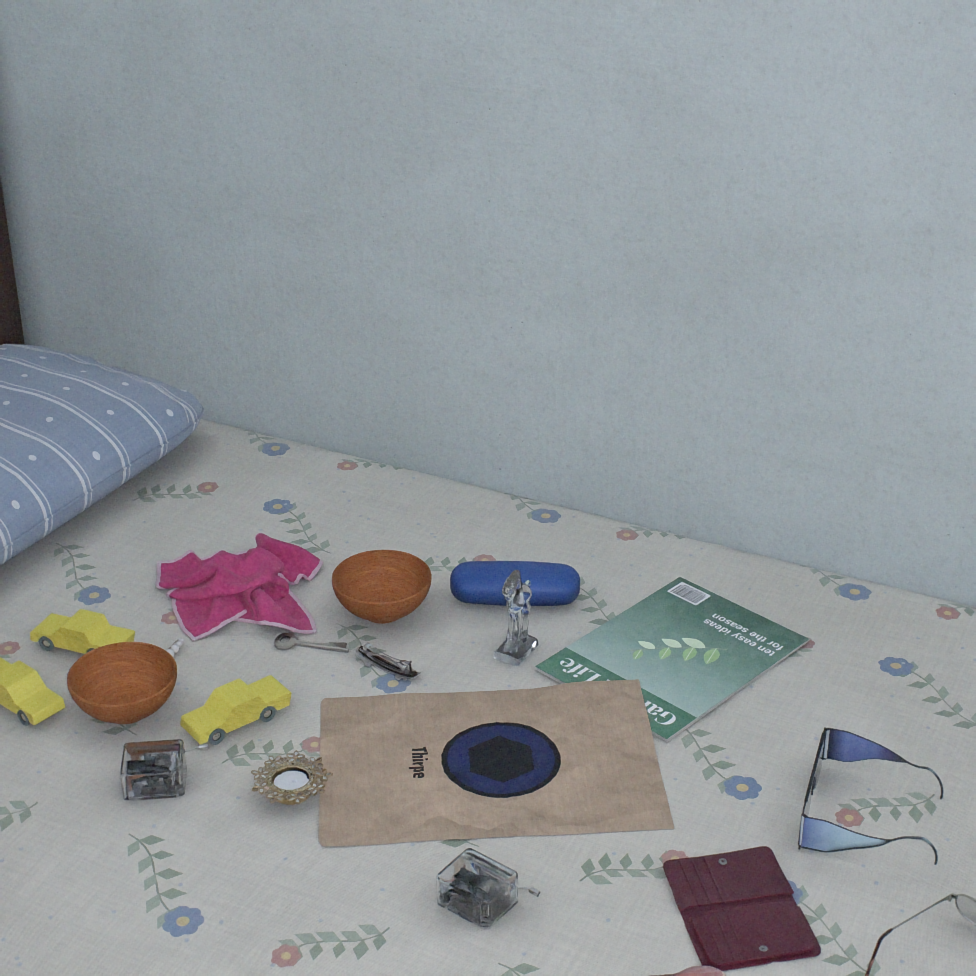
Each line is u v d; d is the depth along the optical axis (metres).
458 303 2.444
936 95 2.025
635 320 2.332
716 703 2.013
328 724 1.988
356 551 2.306
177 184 2.567
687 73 2.146
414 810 1.862
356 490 2.439
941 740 1.965
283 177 2.478
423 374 2.525
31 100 2.617
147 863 1.801
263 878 1.778
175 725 1.988
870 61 2.041
